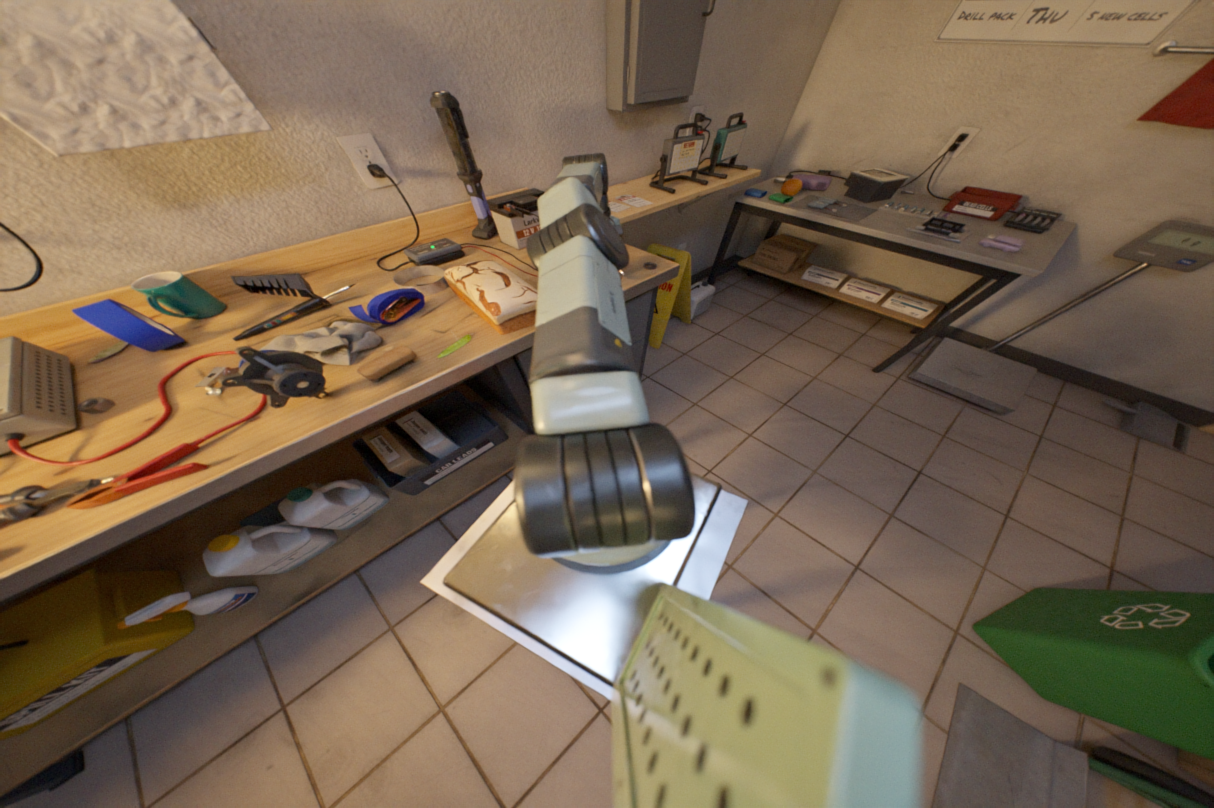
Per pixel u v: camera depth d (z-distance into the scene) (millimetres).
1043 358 1684
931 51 1254
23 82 408
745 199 1507
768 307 2120
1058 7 1044
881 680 74
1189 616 721
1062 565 1127
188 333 663
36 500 422
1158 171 1132
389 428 1163
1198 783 807
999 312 1669
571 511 201
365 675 940
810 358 1805
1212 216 1127
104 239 601
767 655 104
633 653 280
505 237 896
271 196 697
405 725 873
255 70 574
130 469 465
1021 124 1241
